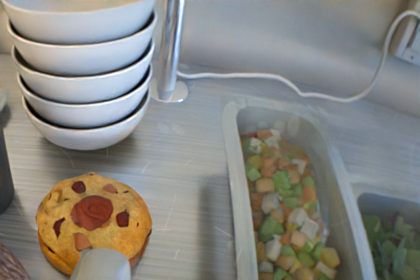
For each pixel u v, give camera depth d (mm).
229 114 316
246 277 223
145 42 276
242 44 438
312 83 458
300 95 436
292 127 330
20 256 313
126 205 311
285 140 339
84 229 297
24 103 353
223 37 437
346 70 419
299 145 335
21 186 358
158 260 306
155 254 309
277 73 462
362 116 419
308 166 322
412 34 312
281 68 453
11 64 495
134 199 319
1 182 306
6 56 511
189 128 399
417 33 304
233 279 292
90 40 251
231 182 269
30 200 347
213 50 458
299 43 410
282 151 325
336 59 411
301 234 247
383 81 409
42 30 245
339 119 413
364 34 361
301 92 445
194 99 431
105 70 279
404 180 349
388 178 347
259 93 440
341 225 255
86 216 298
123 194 319
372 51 377
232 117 314
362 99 444
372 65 395
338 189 265
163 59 393
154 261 305
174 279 295
